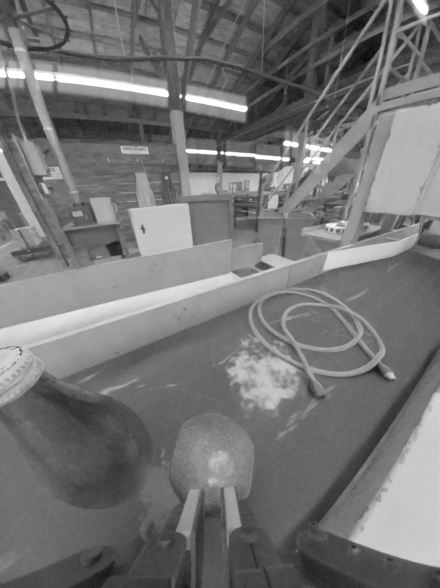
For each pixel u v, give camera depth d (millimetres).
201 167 10937
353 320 346
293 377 249
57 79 3044
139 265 528
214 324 360
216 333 337
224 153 7307
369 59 5051
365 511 101
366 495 116
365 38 2679
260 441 186
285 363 271
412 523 92
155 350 307
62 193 2653
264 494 150
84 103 4975
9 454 180
